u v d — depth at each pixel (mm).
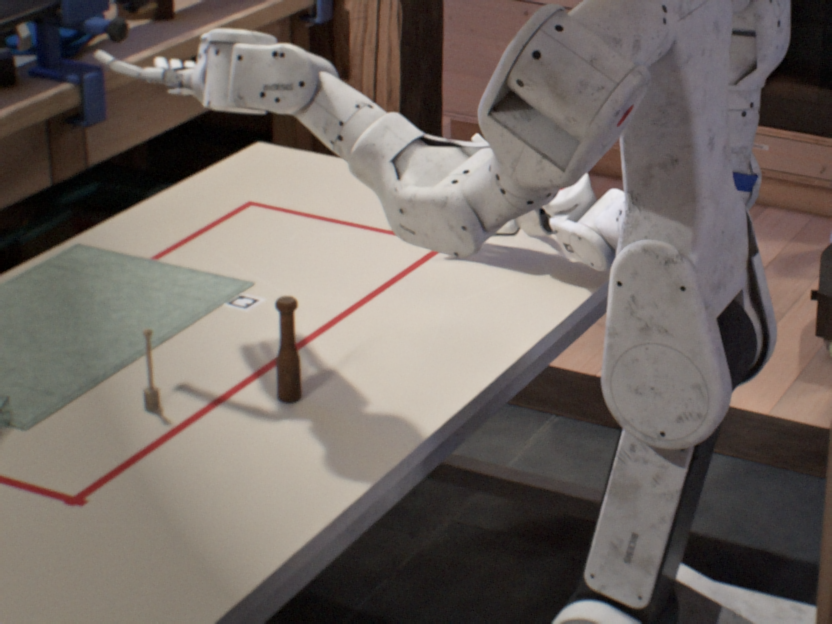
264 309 2715
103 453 2313
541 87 2005
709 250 2250
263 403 2450
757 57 2402
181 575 2073
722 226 2289
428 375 2544
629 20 2054
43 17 3159
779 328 4451
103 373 2504
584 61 1998
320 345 2614
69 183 3738
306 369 2545
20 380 2476
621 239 2248
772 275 4739
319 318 2695
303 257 2893
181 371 2524
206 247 2913
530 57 2001
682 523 2424
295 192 3141
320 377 2525
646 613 2448
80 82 3160
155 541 2135
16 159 3129
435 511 3622
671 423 2271
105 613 2001
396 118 2282
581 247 2751
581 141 2010
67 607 2008
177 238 2941
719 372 2236
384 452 2345
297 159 3286
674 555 2452
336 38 3943
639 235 2241
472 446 3864
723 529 3606
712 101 2235
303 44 3879
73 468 2277
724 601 2539
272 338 2628
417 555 3476
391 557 3467
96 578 2061
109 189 3712
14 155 3123
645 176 2239
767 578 3455
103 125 3327
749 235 2399
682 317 2220
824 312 4238
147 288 2759
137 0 3322
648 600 2432
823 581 781
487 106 2047
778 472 3819
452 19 5330
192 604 2023
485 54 5324
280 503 2222
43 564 2082
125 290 2749
